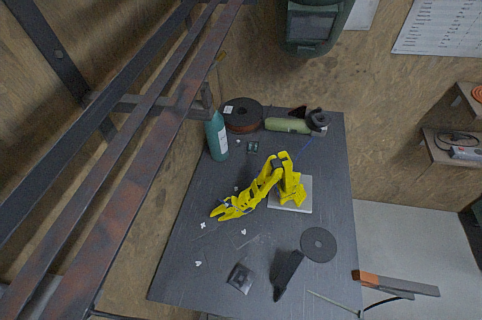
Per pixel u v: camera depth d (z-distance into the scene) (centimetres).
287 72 108.0
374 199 175.5
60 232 24.9
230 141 103.1
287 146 100.5
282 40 78.9
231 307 65.2
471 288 140.8
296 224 79.2
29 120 32.7
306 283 68.2
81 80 39.4
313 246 73.9
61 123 37.4
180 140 82.0
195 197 86.9
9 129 30.4
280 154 64.3
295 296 66.3
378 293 141.0
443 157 106.4
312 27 67.8
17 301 21.0
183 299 66.8
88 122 33.3
